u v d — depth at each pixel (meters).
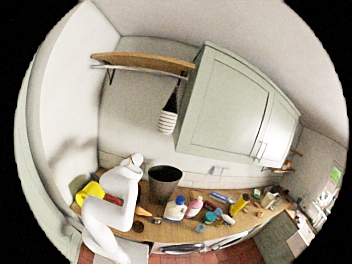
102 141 0.834
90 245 0.124
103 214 0.191
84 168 0.620
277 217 0.795
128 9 0.230
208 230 0.591
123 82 0.712
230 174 1.099
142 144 0.885
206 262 0.668
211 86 0.515
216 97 0.535
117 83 0.706
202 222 0.667
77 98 0.426
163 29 0.487
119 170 0.368
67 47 0.151
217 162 1.021
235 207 0.712
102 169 0.878
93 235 0.134
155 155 0.928
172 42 0.650
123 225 0.196
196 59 0.611
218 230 0.592
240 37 0.370
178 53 0.689
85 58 0.340
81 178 0.564
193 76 0.567
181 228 0.585
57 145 0.306
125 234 0.406
